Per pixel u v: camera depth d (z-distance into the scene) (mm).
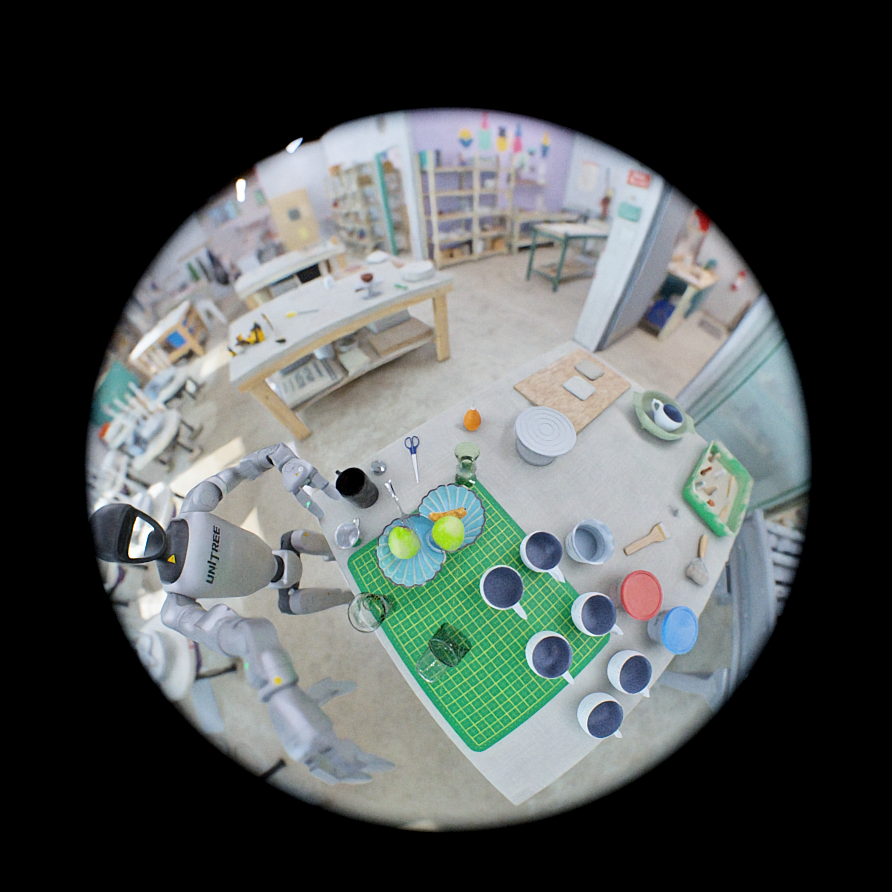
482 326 2521
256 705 941
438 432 768
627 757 710
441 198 2768
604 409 775
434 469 704
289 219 3537
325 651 1140
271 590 1308
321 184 3513
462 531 526
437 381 2100
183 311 2543
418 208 2756
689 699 800
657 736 734
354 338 2063
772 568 492
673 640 370
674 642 368
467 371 2145
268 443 1892
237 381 1161
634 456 686
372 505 660
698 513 572
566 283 3166
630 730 797
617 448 703
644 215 1015
